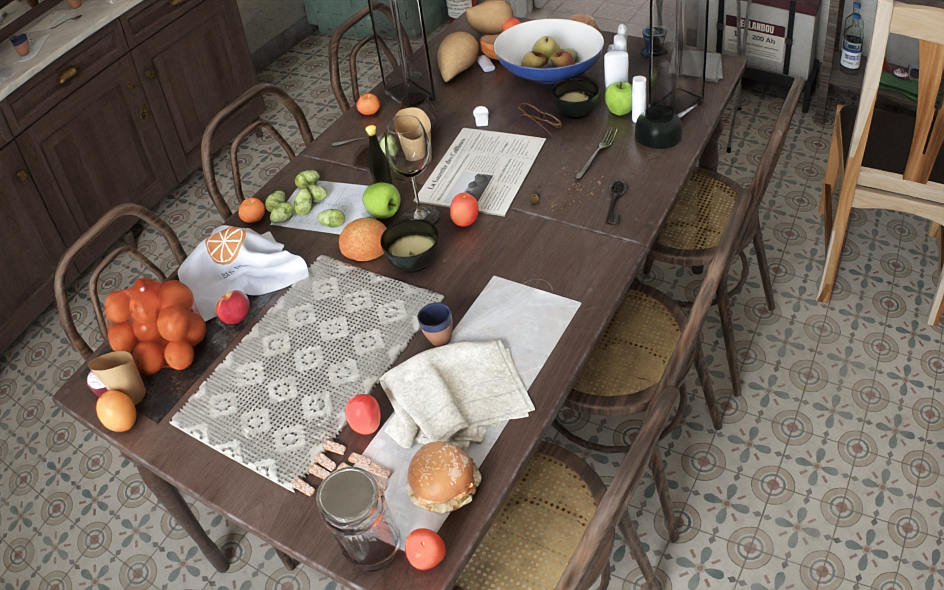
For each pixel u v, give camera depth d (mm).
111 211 1637
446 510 1158
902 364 2191
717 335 2365
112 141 2673
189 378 1420
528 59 2000
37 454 2266
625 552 1891
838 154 2330
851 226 2653
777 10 2967
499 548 1451
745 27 2831
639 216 1622
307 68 3882
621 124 1871
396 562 1122
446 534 1150
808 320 2364
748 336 2348
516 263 1557
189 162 3058
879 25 1703
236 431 1315
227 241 1568
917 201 2094
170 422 1341
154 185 2924
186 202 3157
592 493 1511
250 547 1994
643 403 1657
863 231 2628
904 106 3163
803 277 2500
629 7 4038
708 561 1842
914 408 2071
